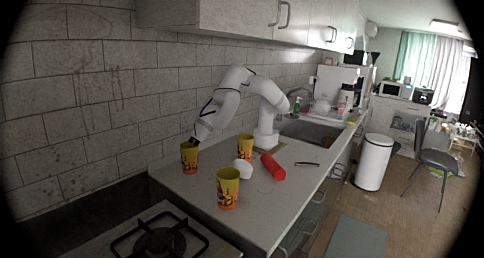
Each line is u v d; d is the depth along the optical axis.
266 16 0.765
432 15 3.118
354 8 1.905
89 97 0.644
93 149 0.690
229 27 0.625
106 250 0.559
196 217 0.737
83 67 0.608
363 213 1.950
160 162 0.929
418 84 5.033
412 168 2.816
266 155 0.993
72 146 0.632
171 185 0.826
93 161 0.698
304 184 0.881
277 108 1.017
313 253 1.525
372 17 4.255
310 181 0.904
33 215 0.561
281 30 0.877
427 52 4.684
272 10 0.787
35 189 0.560
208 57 1.018
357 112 2.104
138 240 0.606
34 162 0.548
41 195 0.577
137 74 0.758
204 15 0.540
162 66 0.833
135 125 0.799
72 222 0.668
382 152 2.131
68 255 0.519
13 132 0.488
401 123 3.384
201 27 0.542
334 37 1.537
